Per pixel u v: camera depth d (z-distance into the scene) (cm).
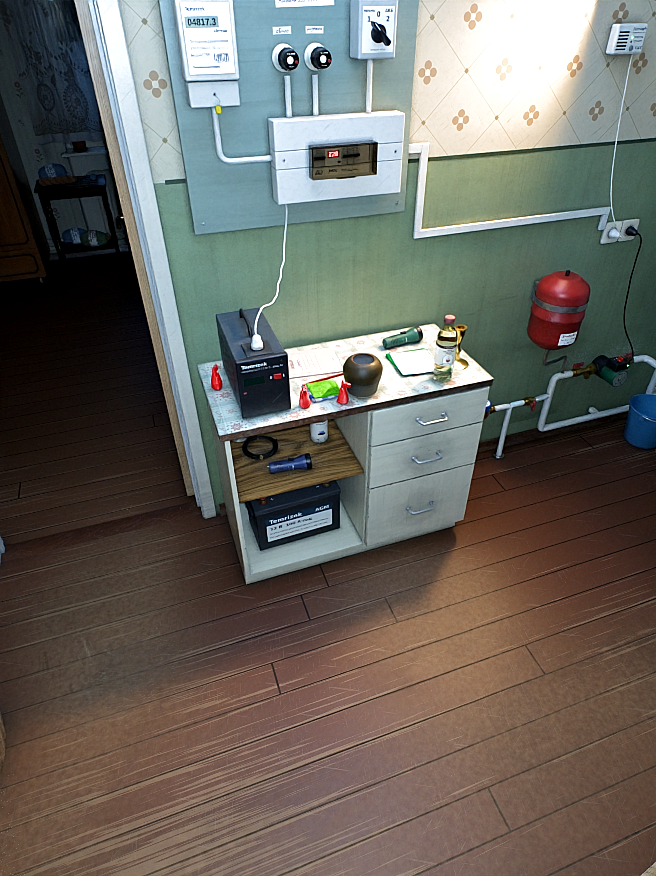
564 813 154.4
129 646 194.5
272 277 189.4
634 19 179.4
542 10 168.6
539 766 163.8
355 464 199.7
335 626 200.5
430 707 177.5
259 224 175.4
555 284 214.4
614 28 177.0
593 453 275.9
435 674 186.2
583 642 195.2
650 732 171.3
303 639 196.4
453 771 162.8
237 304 190.8
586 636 197.0
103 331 378.5
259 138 161.1
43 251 436.0
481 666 188.3
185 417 208.5
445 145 182.8
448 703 178.5
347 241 190.8
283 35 148.6
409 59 162.2
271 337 169.6
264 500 204.5
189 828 151.8
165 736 170.8
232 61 143.0
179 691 181.9
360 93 163.1
